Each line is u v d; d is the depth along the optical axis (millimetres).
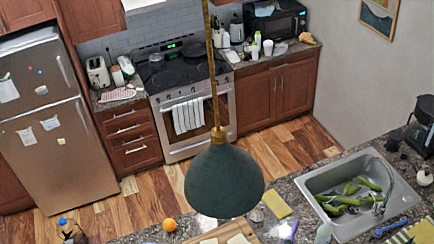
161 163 3615
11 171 2894
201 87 3098
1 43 2261
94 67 2978
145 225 3090
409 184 2064
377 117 2887
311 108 3876
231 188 979
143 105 3031
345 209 2216
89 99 2848
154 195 3326
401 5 2231
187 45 3404
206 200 996
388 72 2589
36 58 2250
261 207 2059
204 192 992
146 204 3256
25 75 2289
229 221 2008
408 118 2289
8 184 2972
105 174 3120
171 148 3402
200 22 3415
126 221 3133
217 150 964
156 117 3107
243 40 3395
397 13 2281
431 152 2149
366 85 2896
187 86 3035
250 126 3681
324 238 1785
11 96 2334
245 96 3410
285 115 3782
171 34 3379
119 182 3473
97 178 3112
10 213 3255
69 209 3268
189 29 3418
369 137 3079
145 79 3111
